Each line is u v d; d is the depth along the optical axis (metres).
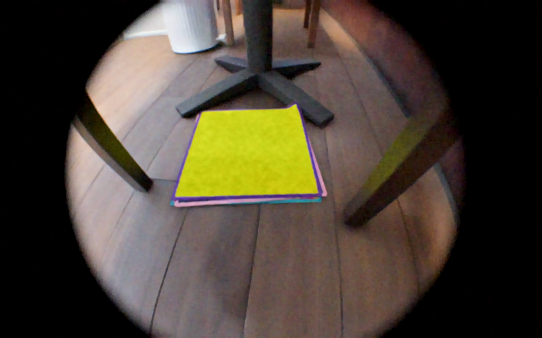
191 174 0.331
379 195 0.197
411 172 0.156
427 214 0.283
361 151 0.375
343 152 0.374
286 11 1.475
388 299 0.210
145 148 0.388
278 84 0.472
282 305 0.214
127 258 0.245
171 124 0.438
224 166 0.342
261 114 0.442
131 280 0.226
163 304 0.211
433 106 0.111
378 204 0.213
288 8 1.613
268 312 0.209
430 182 0.324
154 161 0.363
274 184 0.316
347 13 0.997
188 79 0.593
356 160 0.360
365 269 0.237
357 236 0.266
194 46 0.734
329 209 0.295
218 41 0.808
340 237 0.266
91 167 0.356
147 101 0.514
